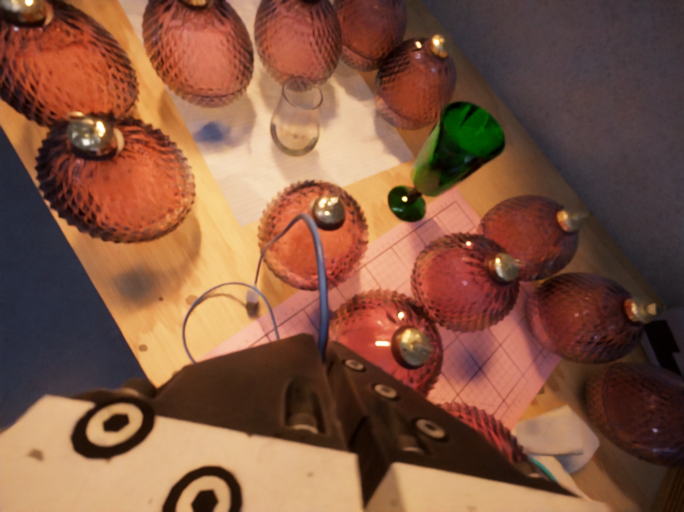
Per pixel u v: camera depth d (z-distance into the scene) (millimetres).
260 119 397
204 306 307
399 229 405
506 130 550
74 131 201
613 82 449
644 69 418
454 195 455
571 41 463
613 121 471
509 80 557
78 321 1000
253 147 381
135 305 289
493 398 368
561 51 479
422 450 55
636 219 510
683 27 375
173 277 307
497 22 527
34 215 1058
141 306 290
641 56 415
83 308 1016
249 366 64
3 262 990
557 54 484
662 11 382
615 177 504
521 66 531
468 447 59
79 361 968
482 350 385
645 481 400
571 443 340
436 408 74
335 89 454
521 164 532
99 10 378
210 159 358
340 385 80
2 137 1105
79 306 1014
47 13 234
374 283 369
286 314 325
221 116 381
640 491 393
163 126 355
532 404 386
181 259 314
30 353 939
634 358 465
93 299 1032
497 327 403
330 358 100
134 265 299
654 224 494
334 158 413
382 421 63
